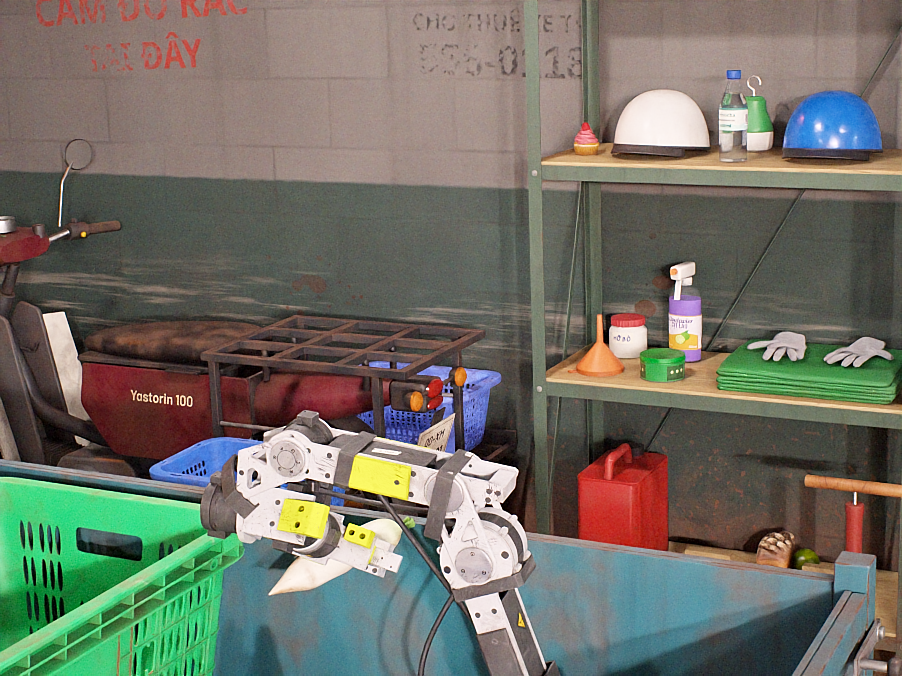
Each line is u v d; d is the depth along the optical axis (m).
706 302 4.185
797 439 4.158
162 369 4.245
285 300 4.779
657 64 4.098
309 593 2.142
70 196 5.058
